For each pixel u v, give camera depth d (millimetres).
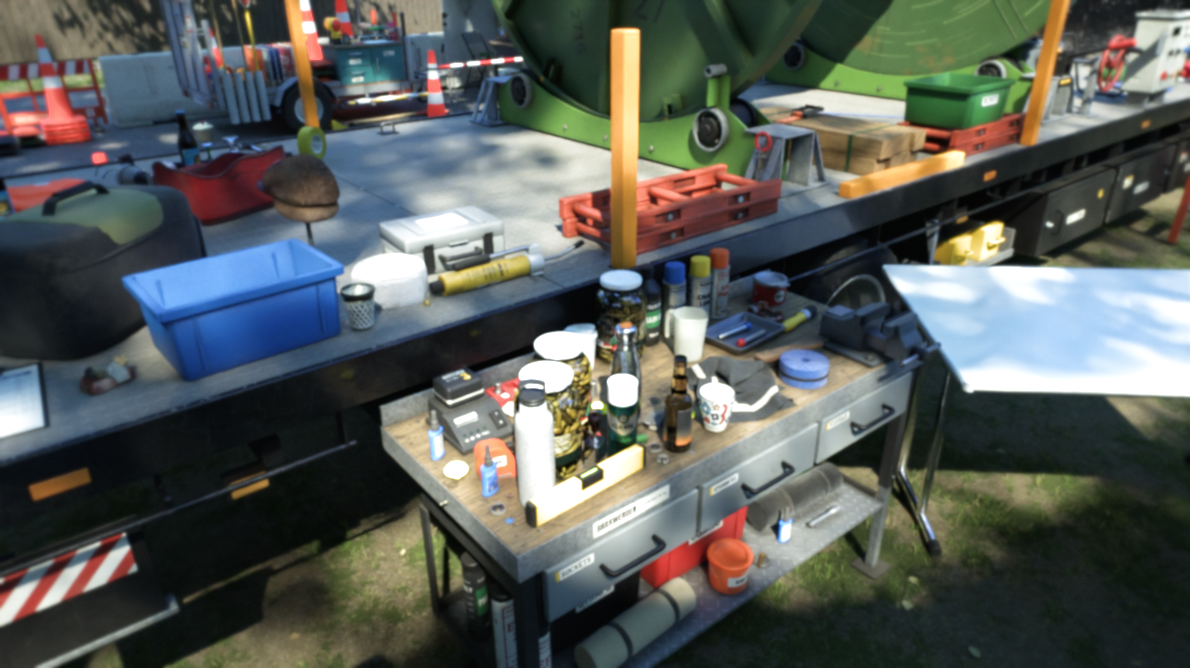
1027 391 2105
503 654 1791
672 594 1920
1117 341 2329
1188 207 5082
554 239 2421
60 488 1415
